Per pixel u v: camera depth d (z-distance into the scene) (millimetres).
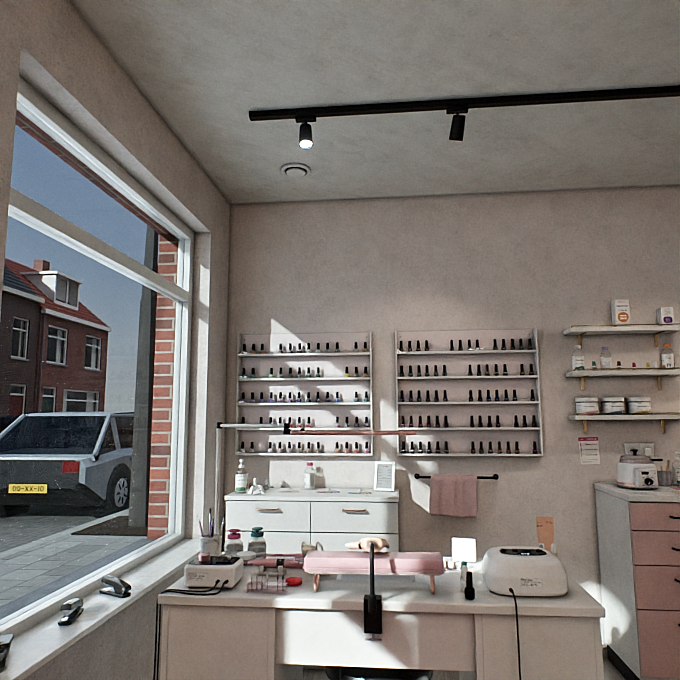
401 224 3385
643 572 2563
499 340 3230
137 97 2256
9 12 1507
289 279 3411
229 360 3383
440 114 2477
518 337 3222
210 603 1536
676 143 2751
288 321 3378
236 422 3267
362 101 2372
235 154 2847
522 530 3087
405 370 3263
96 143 2110
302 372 3323
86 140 2048
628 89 2283
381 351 3296
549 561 1543
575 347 3115
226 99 2353
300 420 3255
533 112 2464
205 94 2316
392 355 3287
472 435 3176
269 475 3268
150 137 2371
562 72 2177
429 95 2330
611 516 2836
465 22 1898
